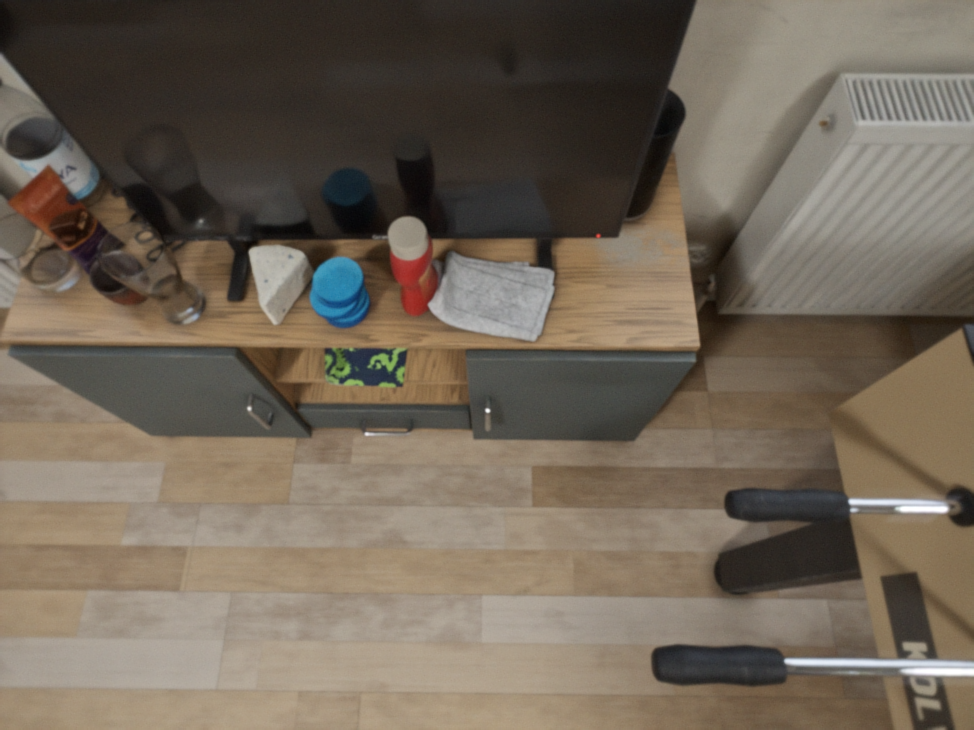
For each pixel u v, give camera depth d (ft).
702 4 2.894
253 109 2.450
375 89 2.362
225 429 4.517
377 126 2.537
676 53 2.225
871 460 2.670
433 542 4.639
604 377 3.497
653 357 3.284
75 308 3.328
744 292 4.490
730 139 3.688
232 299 3.305
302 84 2.339
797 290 4.495
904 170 3.315
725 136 3.666
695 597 4.486
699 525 4.680
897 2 2.874
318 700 4.242
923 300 4.568
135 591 4.513
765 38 3.057
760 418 5.000
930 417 2.314
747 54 3.143
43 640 4.391
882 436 2.597
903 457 2.463
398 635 4.396
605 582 4.527
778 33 3.030
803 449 4.901
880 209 3.591
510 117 2.496
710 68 3.223
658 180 3.297
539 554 4.603
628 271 3.405
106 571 4.567
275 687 4.273
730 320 5.336
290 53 2.212
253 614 4.452
